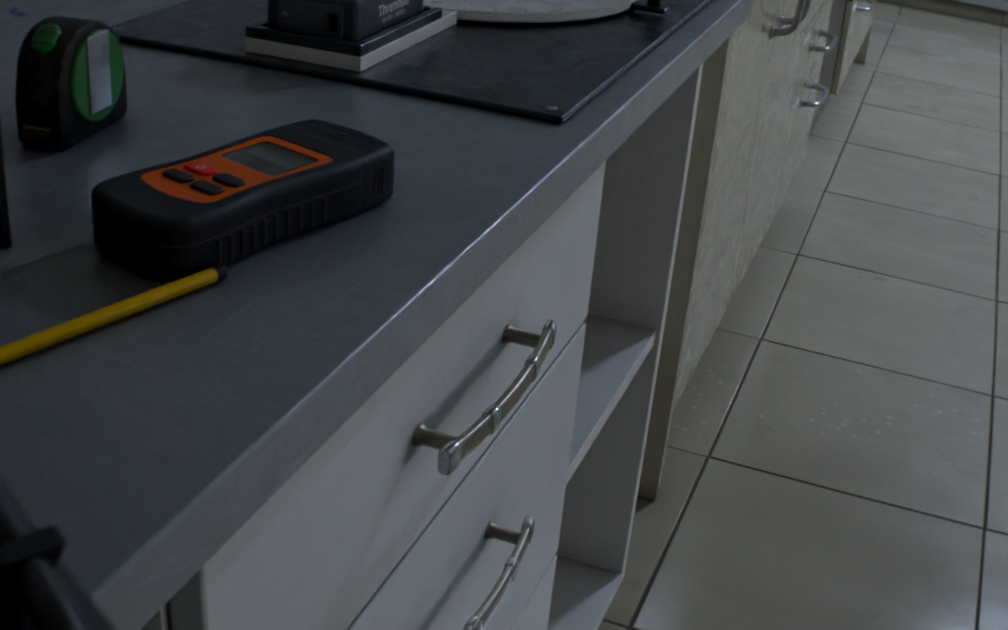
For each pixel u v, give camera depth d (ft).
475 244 1.985
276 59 2.763
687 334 5.853
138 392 1.501
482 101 2.594
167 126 2.367
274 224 1.889
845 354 7.732
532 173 2.281
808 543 5.929
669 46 3.208
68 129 2.201
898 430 6.943
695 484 6.333
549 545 3.323
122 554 1.223
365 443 1.911
